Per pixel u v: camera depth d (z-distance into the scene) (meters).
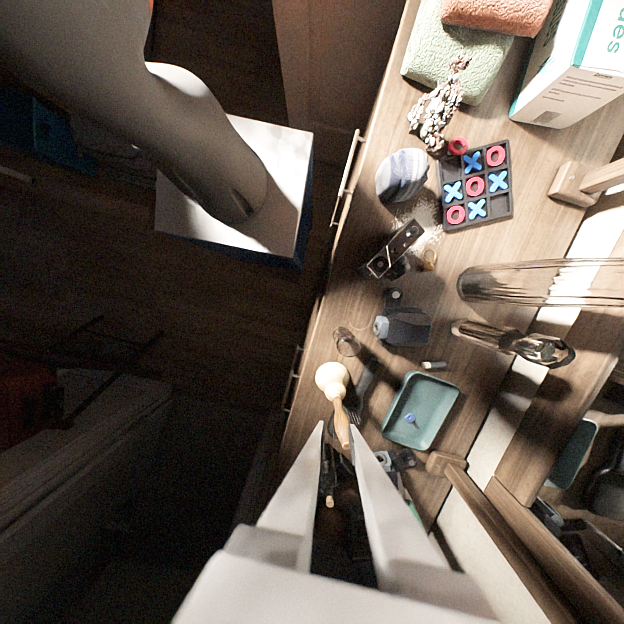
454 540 0.390
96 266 1.166
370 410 0.376
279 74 0.990
